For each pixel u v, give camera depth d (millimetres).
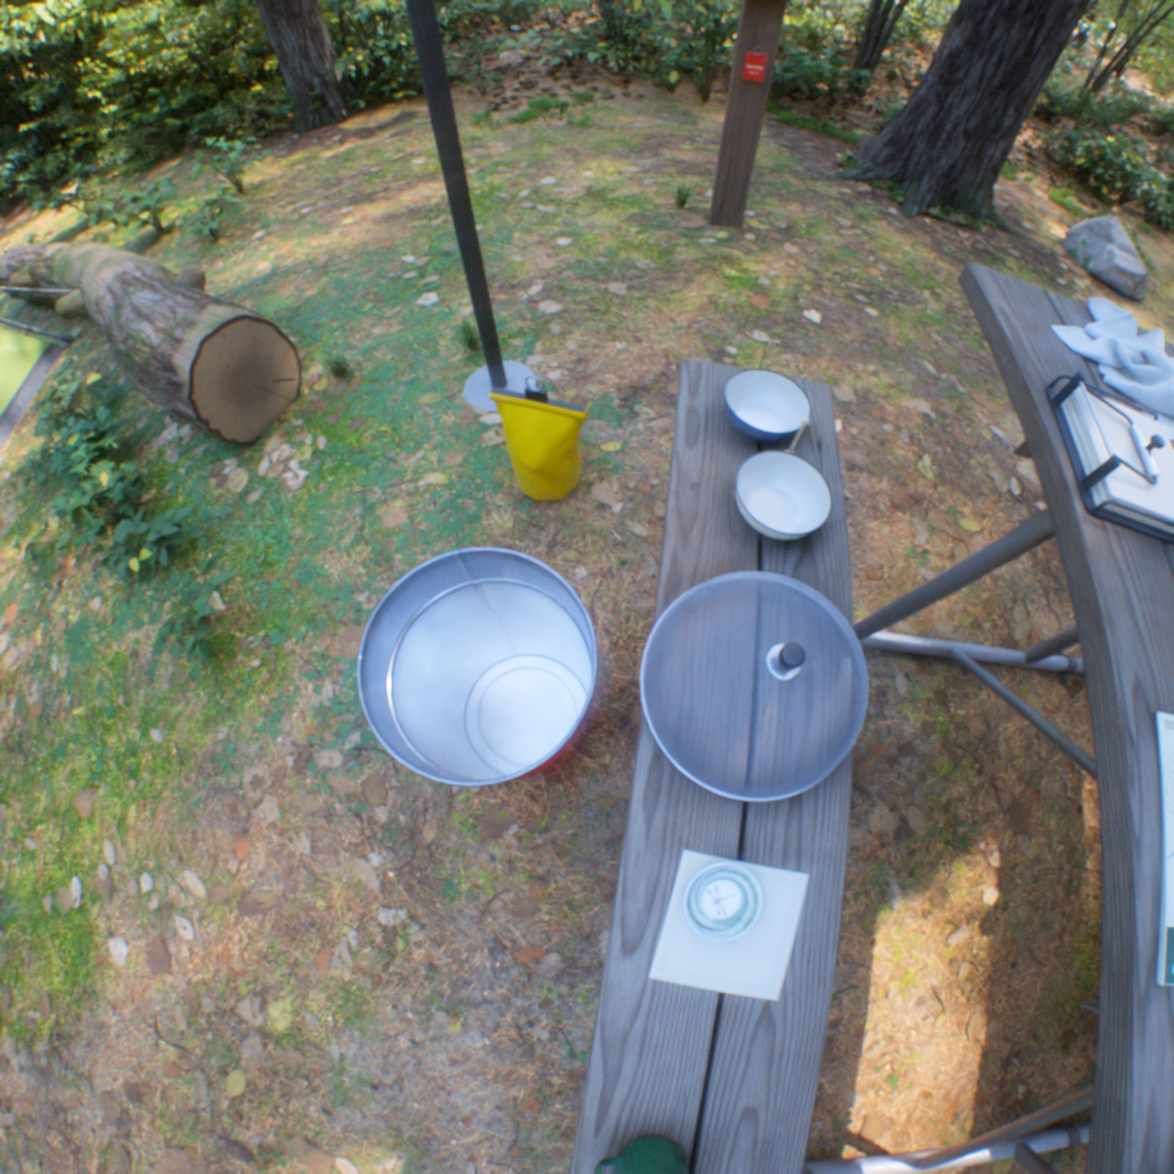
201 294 1172
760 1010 467
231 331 1075
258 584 1149
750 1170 383
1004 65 1350
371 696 603
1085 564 364
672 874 536
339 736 1008
